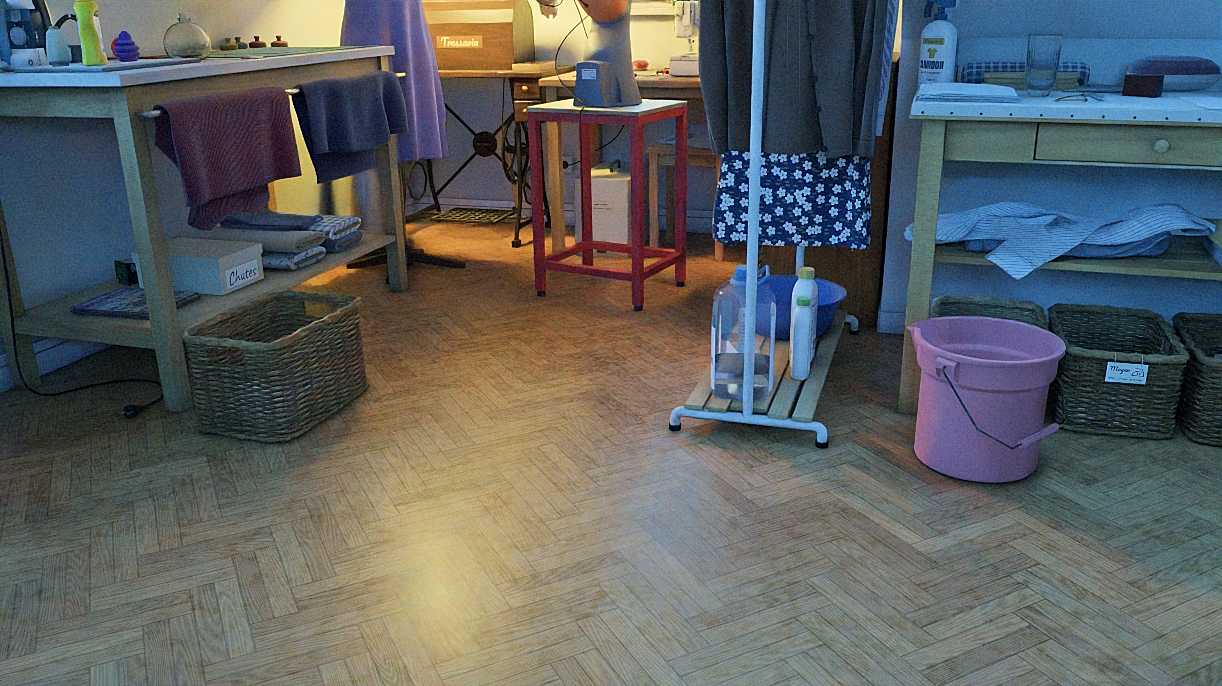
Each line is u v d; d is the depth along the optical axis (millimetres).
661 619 1726
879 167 3049
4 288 2711
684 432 2469
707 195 4495
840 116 2527
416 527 2045
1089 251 2392
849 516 2054
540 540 1987
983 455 2148
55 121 2907
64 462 2364
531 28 4321
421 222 4884
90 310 2770
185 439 2481
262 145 2732
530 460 2334
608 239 4120
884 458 2308
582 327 3273
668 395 2700
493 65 4210
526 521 2061
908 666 1589
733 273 3876
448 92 4737
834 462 2294
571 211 4727
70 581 1867
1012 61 2794
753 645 1651
